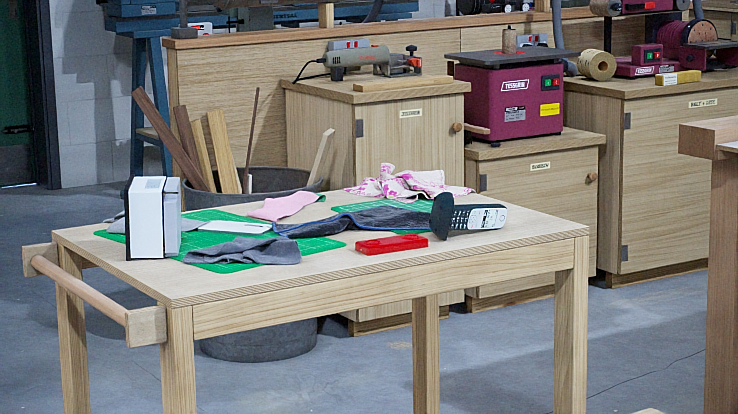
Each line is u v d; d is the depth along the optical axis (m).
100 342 4.843
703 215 5.451
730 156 3.599
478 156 4.876
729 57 5.533
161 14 6.905
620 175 5.215
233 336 4.591
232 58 4.892
